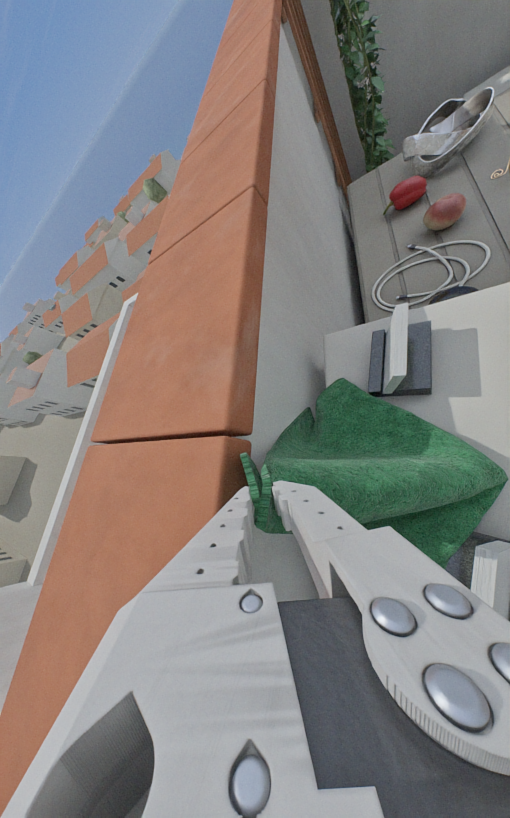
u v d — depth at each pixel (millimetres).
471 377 213
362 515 130
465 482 149
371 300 673
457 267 574
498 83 924
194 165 397
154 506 162
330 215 717
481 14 867
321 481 130
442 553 162
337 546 53
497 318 217
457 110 630
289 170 441
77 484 236
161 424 191
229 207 262
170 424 185
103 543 180
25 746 152
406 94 1054
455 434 205
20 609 1338
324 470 139
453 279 573
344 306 649
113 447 221
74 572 187
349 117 1128
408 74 1002
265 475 119
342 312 613
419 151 667
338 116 1126
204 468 149
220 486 139
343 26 735
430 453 184
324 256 555
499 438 189
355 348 285
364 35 677
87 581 175
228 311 194
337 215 833
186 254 284
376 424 229
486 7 854
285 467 135
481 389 206
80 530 204
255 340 198
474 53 947
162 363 225
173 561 65
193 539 74
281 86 502
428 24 890
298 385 305
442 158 657
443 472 153
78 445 1973
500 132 633
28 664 179
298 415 289
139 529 163
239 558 68
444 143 649
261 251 237
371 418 233
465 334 227
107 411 255
